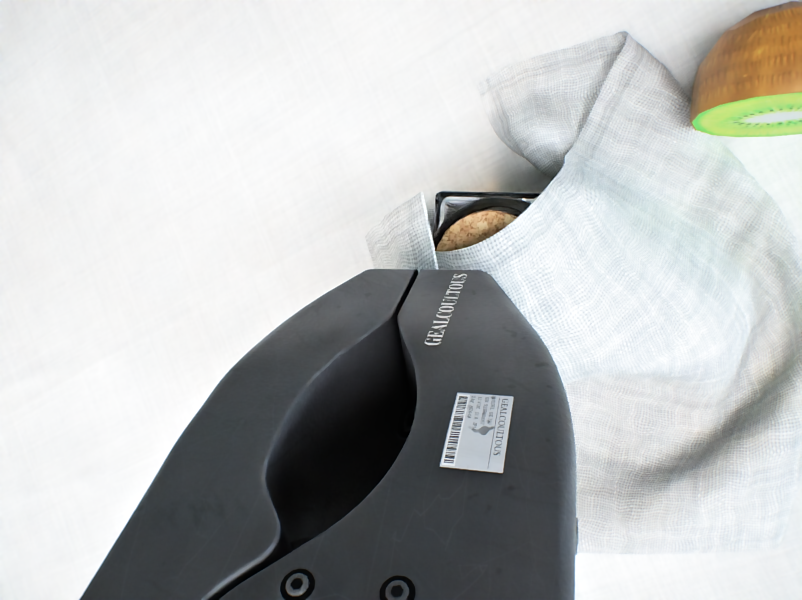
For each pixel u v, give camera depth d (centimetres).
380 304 13.7
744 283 23.2
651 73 24.1
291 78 30.5
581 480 25.0
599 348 19.1
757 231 23.4
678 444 24.5
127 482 34.3
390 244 18.5
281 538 9.0
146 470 33.8
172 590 8.5
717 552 24.6
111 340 34.5
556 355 18.9
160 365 33.4
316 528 12.1
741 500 22.1
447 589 8.0
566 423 9.9
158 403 33.5
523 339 11.9
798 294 22.7
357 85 29.4
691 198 24.3
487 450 9.5
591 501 24.4
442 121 28.0
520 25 26.8
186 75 32.6
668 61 24.9
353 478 13.5
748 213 23.3
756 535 22.7
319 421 11.9
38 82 36.0
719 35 24.3
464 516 8.7
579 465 25.3
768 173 23.8
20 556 37.1
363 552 8.5
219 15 31.8
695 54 24.6
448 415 10.2
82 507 35.4
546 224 18.0
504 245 17.4
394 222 18.1
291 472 10.9
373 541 8.6
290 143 30.6
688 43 24.6
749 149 24.0
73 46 35.1
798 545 23.6
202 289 32.4
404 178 28.7
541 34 26.5
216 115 32.0
